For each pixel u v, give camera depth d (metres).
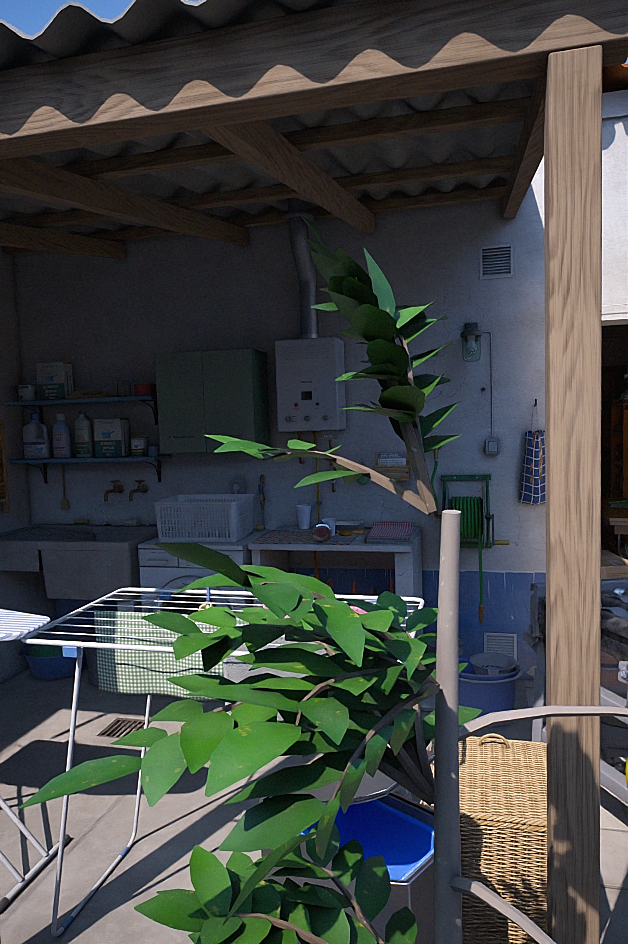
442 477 3.596
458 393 3.548
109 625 1.982
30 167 1.910
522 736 2.971
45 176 1.976
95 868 2.177
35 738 3.108
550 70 1.148
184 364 3.625
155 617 0.556
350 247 3.621
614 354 6.538
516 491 3.520
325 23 1.235
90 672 3.727
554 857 1.268
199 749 0.468
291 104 1.305
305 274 3.518
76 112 1.376
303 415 3.546
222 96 1.296
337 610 0.494
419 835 1.402
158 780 0.475
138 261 3.939
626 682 2.022
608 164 3.271
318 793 1.369
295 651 0.520
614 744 2.872
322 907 0.660
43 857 2.208
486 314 3.477
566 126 1.149
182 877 2.120
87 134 1.408
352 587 3.511
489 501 3.429
